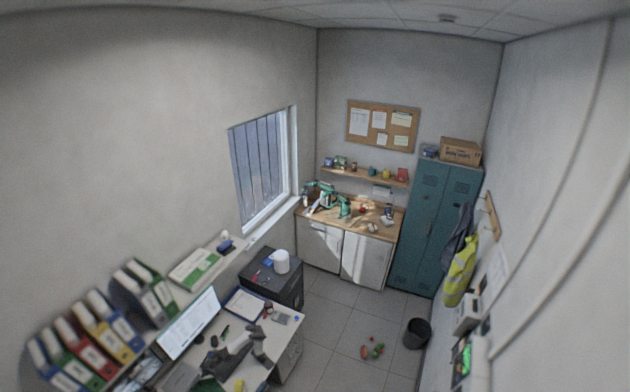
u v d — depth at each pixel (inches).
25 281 26.47
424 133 97.32
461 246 76.18
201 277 55.47
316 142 121.95
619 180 16.81
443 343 69.96
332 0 45.20
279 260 83.18
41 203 28.38
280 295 82.07
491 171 70.82
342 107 107.86
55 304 31.47
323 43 97.44
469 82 80.36
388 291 119.55
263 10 54.52
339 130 113.73
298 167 111.60
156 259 53.01
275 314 76.78
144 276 42.17
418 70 86.90
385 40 86.71
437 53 80.79
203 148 59.83
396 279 115.15
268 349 66.76
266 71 74.28
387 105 98.46
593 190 22.12
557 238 28.61
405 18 59.01
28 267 26.97
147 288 40.23
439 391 54.96
